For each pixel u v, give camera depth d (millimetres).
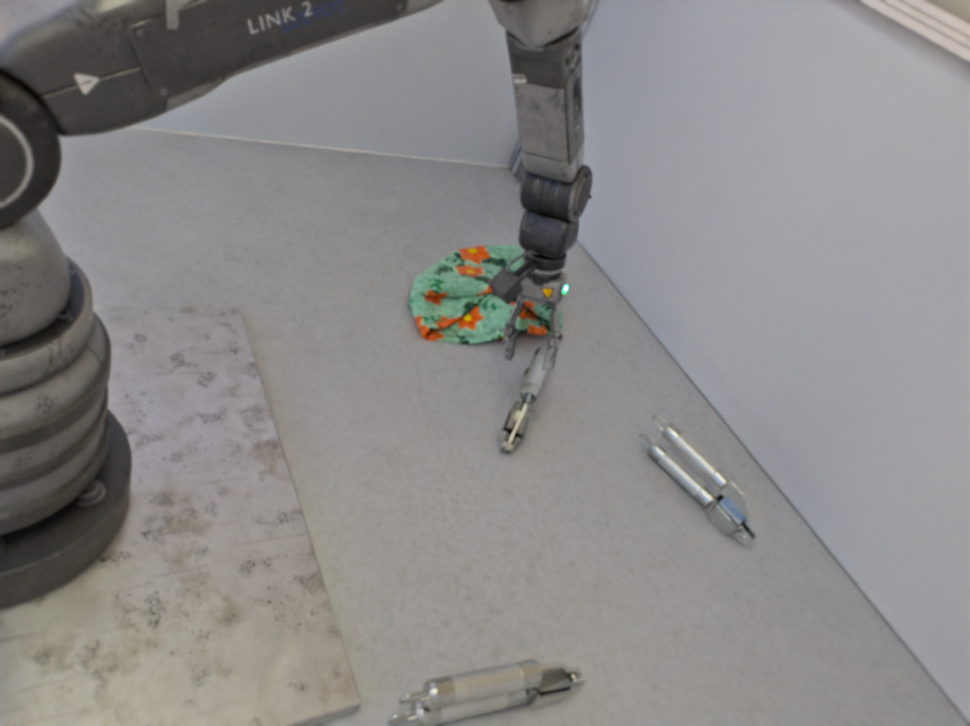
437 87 1268
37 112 370
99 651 537
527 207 743
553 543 783
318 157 1227
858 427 886
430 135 1332
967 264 774
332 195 1153
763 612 812
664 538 844
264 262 969
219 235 979
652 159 1158
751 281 1009
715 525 887
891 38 831
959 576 796
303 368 849
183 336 797
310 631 602
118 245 896
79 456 527
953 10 818
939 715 789
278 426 773
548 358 834
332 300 959
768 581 850
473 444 852
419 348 947
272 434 739
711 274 1068
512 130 1400
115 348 752
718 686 720
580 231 1318
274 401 796
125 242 905
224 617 586
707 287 1075
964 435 785
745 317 1020
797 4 930
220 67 418
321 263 1011
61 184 946
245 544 639
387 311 982
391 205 1192
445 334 980
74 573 565
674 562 822
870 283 865
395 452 802
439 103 1292
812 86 917
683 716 682
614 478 891
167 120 1116
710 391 1079
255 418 747
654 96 1148
